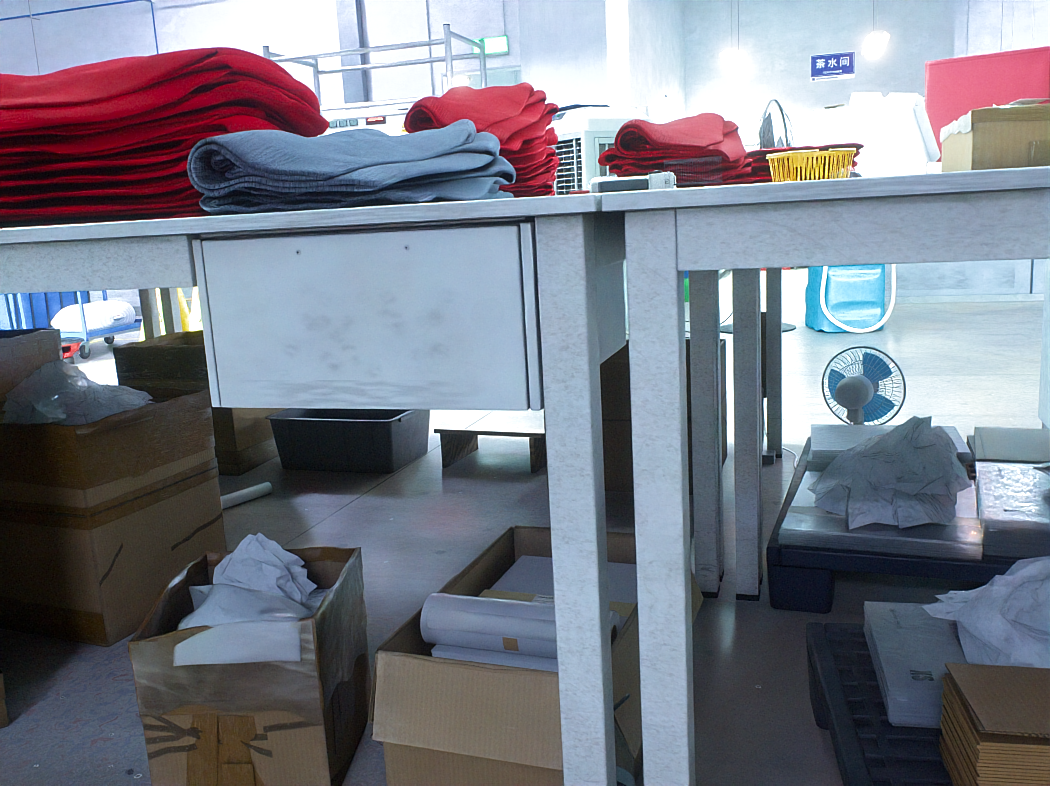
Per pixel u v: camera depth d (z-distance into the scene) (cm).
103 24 942.6
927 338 562.0
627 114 555.2
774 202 85.8
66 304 782.8
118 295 1002.6
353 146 115.7
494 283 97.1
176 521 224.2
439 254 98.2
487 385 99.6
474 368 99.6
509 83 1256.3
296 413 359.5
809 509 218.8
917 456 206.9
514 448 358.9
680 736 101.1
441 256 98.2
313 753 144.8
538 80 642.1
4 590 216.5
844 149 216.6
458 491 307.8
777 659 184.9
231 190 103.3
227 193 107.2
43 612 212.5
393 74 864.1
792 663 183.0
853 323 600.5
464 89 242.4
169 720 145.1
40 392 220.7
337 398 105.2
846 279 595.4
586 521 99.3
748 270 197.9
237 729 145.3
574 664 103.1
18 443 204.0
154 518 217.8
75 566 205.4
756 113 1135.3
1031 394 400.4
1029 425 350.1
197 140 148.7
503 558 183.7
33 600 213.1
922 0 1059.9
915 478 204.3
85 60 957.0
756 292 198.6
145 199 146.2
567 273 94.6
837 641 161.1
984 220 82.6
